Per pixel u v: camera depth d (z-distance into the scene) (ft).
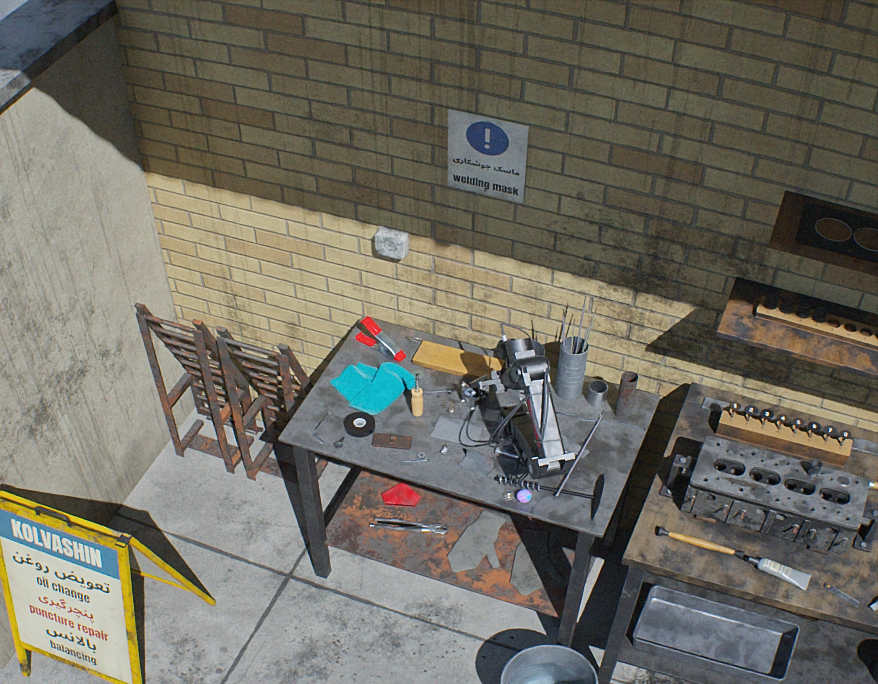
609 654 10.449
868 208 8.333
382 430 10.285
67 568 9.967
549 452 8.868
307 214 10.727
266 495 12.941
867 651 10.503
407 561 11.526
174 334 11.662
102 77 9.909
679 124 8.457
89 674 11.275
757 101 8.038
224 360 11.489
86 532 9.610
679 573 8.913
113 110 10.257
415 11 8.573
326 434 10.252
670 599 10.925
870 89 7.584
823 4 7.247
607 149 8.893
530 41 8.402
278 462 13.206
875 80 7.515
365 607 11.914
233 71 9.713
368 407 10.440
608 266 9.812
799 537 8.961
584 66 8.392
